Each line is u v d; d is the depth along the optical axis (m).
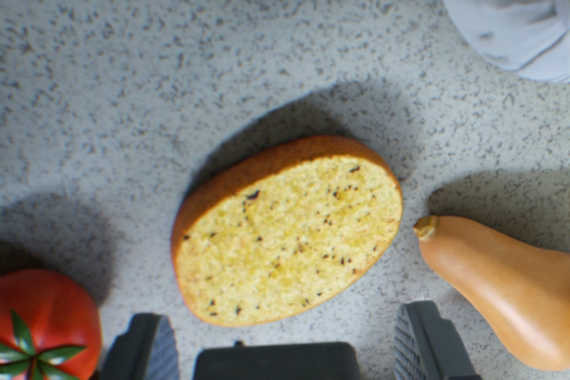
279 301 0.256
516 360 0.405
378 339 0.334
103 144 0.191
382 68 0.230
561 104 0.282
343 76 0.225
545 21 0.181
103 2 0.160
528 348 0.310
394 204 0.250
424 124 0.257
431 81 0.244
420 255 0.308
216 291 0.236
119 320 0.245
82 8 0.159
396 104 0.244
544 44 0.191
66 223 0.202
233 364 0.099
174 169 0.215
